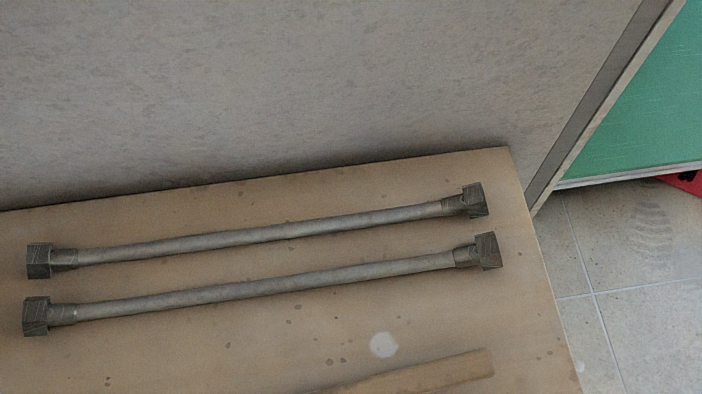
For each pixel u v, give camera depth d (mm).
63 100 376
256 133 444
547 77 438
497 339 431
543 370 423
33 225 462
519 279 450
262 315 436
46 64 345
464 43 388
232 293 431
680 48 1233
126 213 467
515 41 394
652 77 1201
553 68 429
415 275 450
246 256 454
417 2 347
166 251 445
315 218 468
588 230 1313
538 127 503
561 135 522
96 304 425
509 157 494
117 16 321
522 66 420
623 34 405
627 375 1185
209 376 417
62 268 437
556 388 418
